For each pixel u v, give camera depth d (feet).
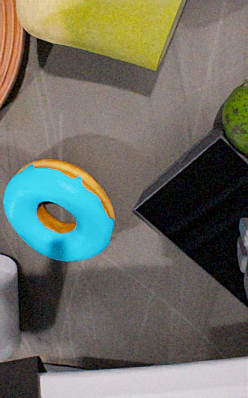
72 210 1.277
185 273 1.435
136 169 1.281
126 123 1.212
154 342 1.662
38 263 1.611
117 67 1.134
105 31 0.865
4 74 1.156
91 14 0.845
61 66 1.176
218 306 1.471
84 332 1.750
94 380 0.294
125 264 1.488
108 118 1.220
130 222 1.388
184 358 1.664
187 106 1.136
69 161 1.333
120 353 1.758
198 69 1.077
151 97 1.151
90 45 0.912
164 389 0.284
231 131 0.998
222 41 1.024
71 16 0.853
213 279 1.415
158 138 1.209
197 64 1.071
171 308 1.536
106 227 1.303
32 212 1.353
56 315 1.743
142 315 1.599
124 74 1.139
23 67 1.209
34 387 0.286
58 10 0.847
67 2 0.836
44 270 1.621
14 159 1.389
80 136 1.276
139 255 1.450
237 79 1.062
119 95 1.174
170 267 1.439
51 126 1.285
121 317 1.637
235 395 0.276
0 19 1.081
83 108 1.225
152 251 1.425
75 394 0.286
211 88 1.093
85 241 1.339
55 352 1.887
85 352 1.822
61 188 1.245
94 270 1.546
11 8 1.051
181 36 1.045
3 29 1.087
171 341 1.631
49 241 1.379
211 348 1.592
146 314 1.590
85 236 1.329
